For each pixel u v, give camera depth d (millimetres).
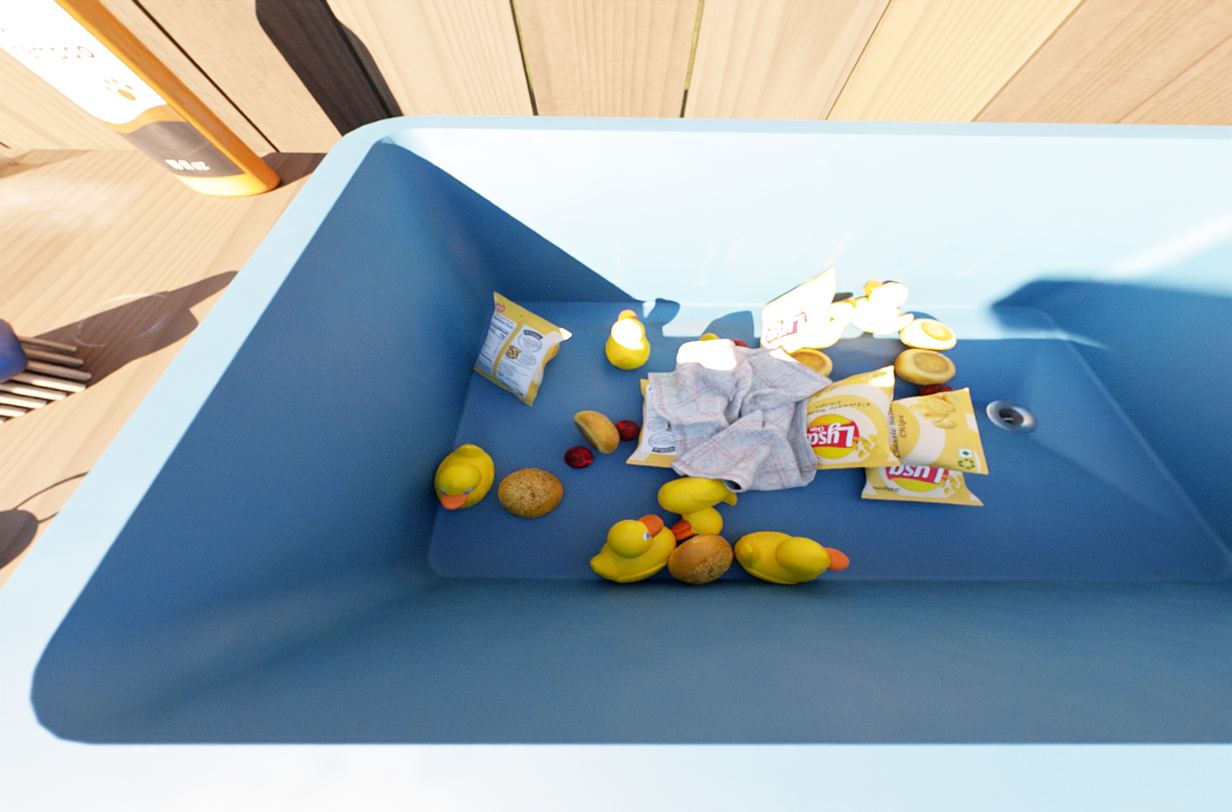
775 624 234
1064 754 116
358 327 278
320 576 245
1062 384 500
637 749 115
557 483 405
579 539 395
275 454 212
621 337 443
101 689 133
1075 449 453
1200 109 324
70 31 187
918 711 135
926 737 120
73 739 115
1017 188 358
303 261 229
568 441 451
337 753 114
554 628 224
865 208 383
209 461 177
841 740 118
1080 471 439
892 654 187
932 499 397
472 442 449
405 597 295
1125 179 348
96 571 139
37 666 124
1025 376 506
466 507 410
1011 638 211
